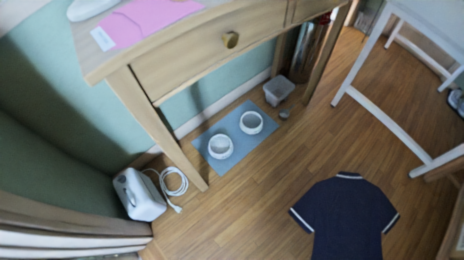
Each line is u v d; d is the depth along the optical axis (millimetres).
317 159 1038
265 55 1127
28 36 282
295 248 816
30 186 311
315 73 974
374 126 1147
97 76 205
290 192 952
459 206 655
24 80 332
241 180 983
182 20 241
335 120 1164
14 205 224
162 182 958
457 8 359
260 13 362
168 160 1029
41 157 414
